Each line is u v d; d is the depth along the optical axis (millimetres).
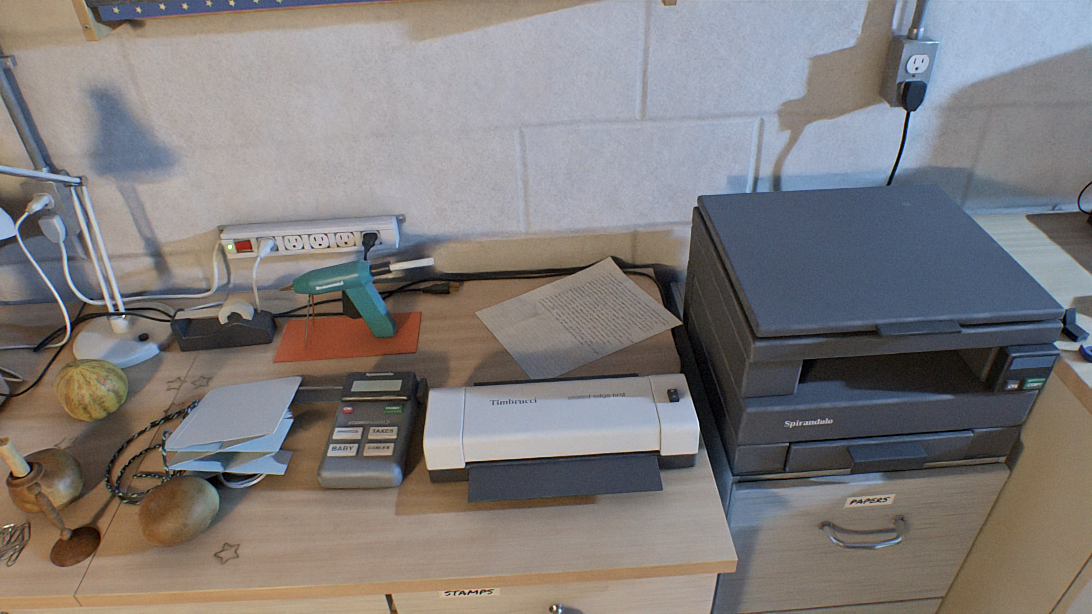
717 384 1058
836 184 1287
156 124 1161
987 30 1132
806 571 1113
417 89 1150
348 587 830
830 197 1111
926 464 1006
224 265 1327
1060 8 1115
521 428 918
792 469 986
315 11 1071
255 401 1030
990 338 883
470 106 1171
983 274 931
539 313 1228
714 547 848
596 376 1052
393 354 1157
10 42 1070
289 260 1327
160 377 1132
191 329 1178
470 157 1224
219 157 1201
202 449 909
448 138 1202
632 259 1362
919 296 898
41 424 1054
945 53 1152
